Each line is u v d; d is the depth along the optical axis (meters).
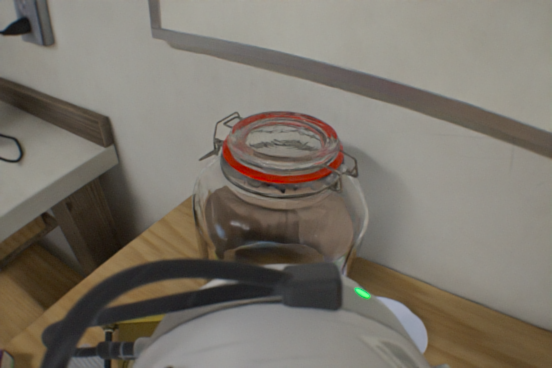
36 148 0.631
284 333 0.068
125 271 0.067
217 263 0.075
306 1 0.317
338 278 0.081
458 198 0.384
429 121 0.350
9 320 1.023
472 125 0.330
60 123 0.668
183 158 0.577
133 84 0.532
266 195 0.299
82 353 0.129
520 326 0.420
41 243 1.429
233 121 0.479
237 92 0.447
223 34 0.383
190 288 0.457
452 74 0.295
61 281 1.159
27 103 0.698
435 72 0.301
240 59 0.415
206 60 0.439
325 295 0.080
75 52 0.557
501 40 0.257
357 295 0.099
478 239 0.400
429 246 0.442
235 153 0.301
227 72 0.436
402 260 0.478
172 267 0.071
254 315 0.078
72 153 0.623
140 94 0.538
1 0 0.580
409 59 0.306
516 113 0.285
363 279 0.478
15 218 0.527
